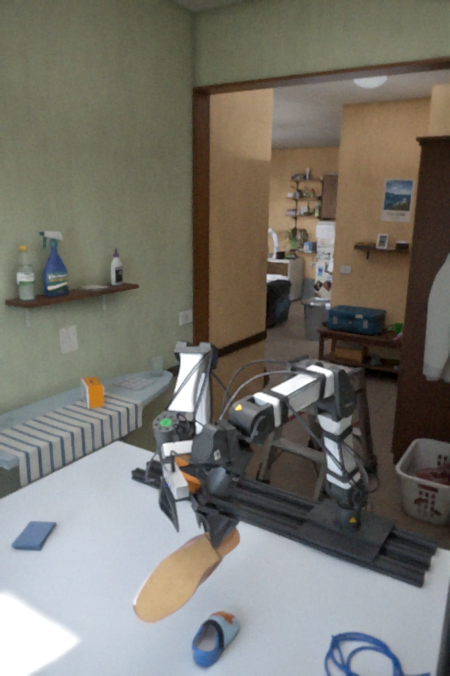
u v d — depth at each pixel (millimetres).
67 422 2053
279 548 1301
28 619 1064
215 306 3427
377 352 5683
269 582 1183
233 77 2779
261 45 2661
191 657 982
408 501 2980
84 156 2343
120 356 2732
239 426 1003
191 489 983
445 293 2649
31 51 2046
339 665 959
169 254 2950
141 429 2965
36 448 1829
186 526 1383
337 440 1180
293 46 2576
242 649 1002
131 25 2462
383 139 5205
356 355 5456
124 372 2776
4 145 2009
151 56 2603
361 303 5667
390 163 5216
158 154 2752
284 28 2581
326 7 2455
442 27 2221
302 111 5797
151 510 1453
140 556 1262
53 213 2247
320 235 8908
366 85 4069
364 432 3338
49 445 1873
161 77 2686
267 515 1386
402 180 5187
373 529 1305
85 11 2231
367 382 5281
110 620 1066
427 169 3122
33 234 2178
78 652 988
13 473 2267
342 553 1264
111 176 2497
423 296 3283
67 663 964
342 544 1262
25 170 2102
